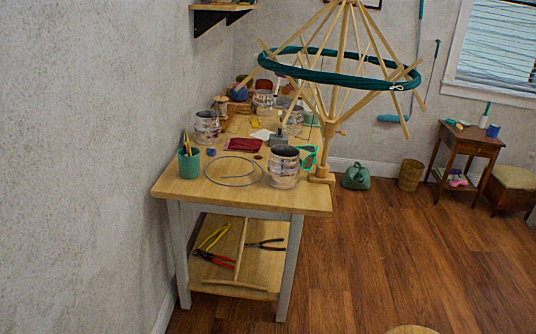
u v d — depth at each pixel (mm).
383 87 753
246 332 1381
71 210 658
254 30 2298
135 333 1048
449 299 1571
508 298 1564
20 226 502
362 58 1112
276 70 833
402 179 2540
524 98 2257
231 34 2250
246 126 1577
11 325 482
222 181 1116
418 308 1522
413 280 1697
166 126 1210
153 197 1152
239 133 1495
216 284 1413
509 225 2185
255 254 1603
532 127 2375
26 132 500
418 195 2510
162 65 1091
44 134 549
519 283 1662
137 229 1031
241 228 1775
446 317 1466
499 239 2033
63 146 612
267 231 1767
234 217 1858
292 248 1206
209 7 1251
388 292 1620
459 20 2063
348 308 1525
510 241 2014
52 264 597
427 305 1539
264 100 1677
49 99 550
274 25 2267
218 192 1055
